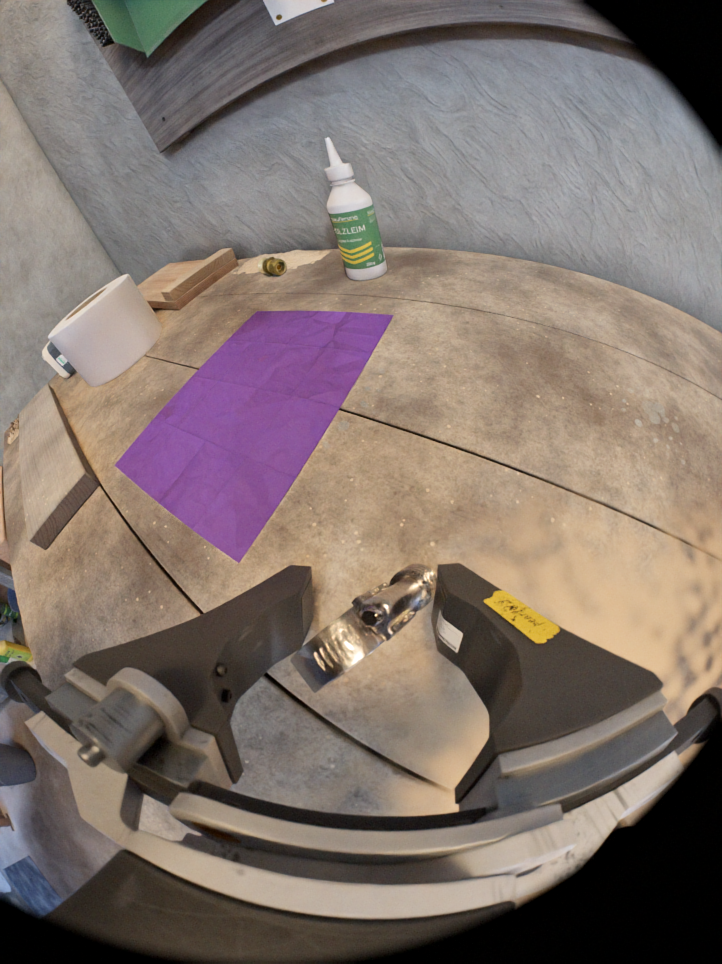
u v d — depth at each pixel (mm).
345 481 164
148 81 239
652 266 99
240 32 138
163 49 176
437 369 188
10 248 651
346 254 290
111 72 242
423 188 255
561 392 134
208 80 221
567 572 82
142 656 57
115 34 118
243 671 70
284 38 136
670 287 90
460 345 193
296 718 93
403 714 79
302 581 97
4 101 304
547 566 89
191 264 576
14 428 482
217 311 398
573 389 130
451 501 132
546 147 115
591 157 83
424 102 160
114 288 340
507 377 159
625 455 90
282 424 209
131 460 251
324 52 141
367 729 80
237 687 67
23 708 826
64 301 868
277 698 102
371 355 222
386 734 76
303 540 151
